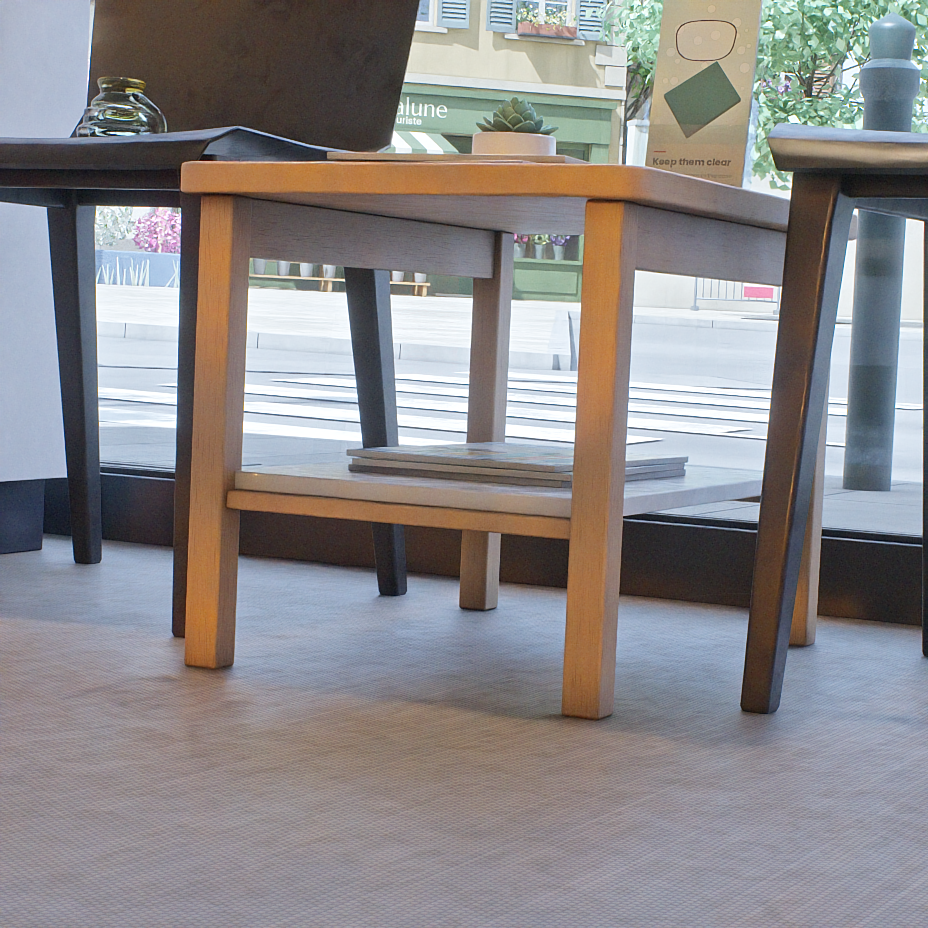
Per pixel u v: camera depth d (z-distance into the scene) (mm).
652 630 2171
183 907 1079
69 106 2597
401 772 1428
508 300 2259
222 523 1803
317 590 2371
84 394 2467
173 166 1954
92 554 2521
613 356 1634
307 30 2401
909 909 1138
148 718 1578
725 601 2400
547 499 1685
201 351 1802
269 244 1851
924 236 1973
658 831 1291
